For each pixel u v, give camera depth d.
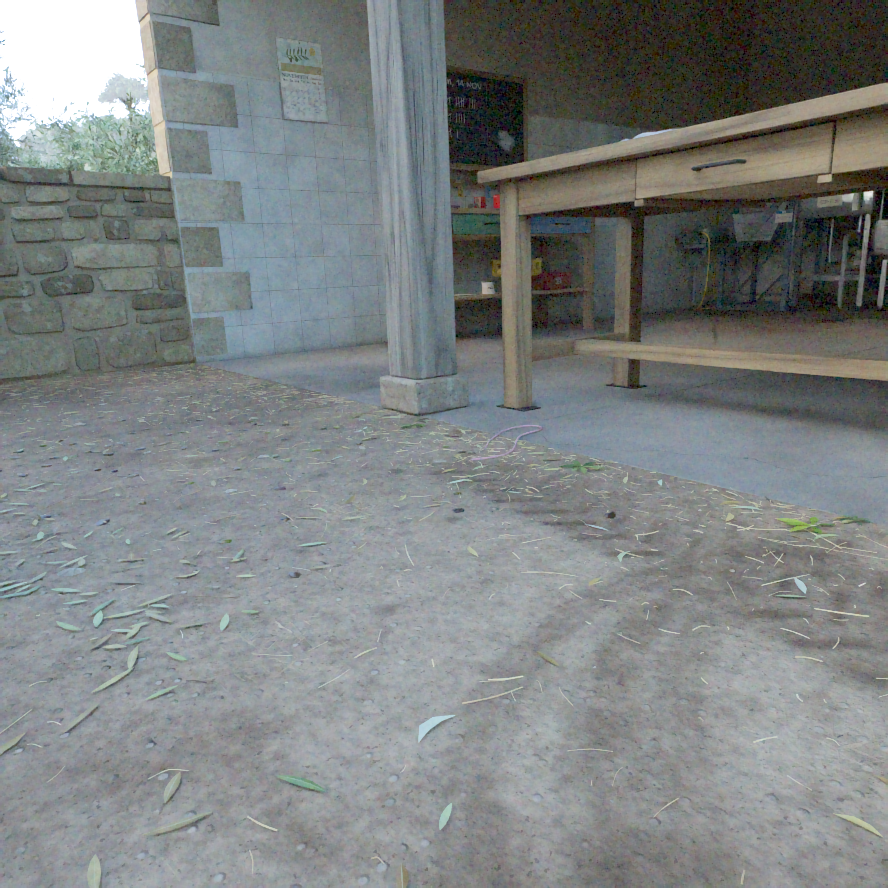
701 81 6.655
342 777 0.718
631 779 0.701
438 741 0.766
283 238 4.465
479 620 1.023
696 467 1.722
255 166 4.289
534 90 5.484
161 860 0.630
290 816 0.671
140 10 3.912
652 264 6.672
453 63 5.010
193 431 2.367
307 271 4.596
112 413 2.742
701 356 2.220
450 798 0.684
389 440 2.120
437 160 2.365
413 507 1.516
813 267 6.882
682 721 0.786
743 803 0.668
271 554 1.291
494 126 5.279
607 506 1.474
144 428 2.443
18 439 2.349
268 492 1.666
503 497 1.561
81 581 1.217
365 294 4.880
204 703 0.852
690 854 0.613
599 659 0.912
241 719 0.818
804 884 0.583
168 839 0.652
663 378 3.036
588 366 3.484
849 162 1.544
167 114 3.953
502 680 0.872
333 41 4.464
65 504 1.640
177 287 4.136
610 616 1.020
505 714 0.808
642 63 6.149
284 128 4.359
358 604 1.086
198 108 4.042
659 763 0.722
